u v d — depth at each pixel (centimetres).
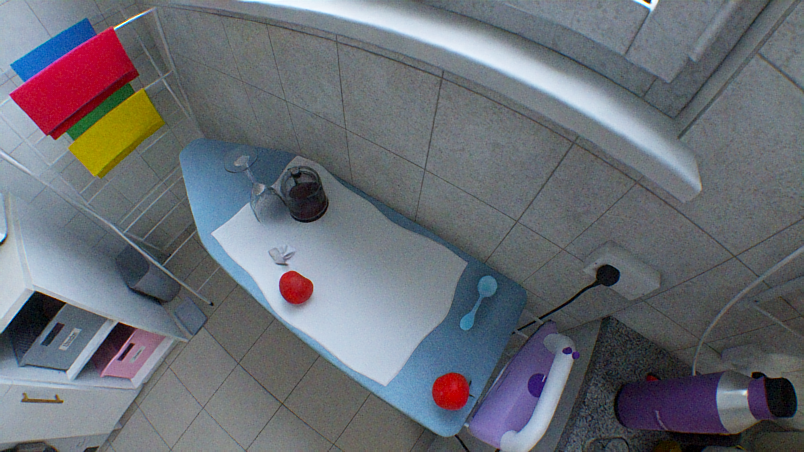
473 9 30.5
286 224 59.2
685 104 23.1
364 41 30.6
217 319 126.3
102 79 45.8
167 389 104.3
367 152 60.3
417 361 47.5
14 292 38.6
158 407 98.8
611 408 41.7
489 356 48.6
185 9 54.4
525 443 32.0
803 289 19.9
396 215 62.5
